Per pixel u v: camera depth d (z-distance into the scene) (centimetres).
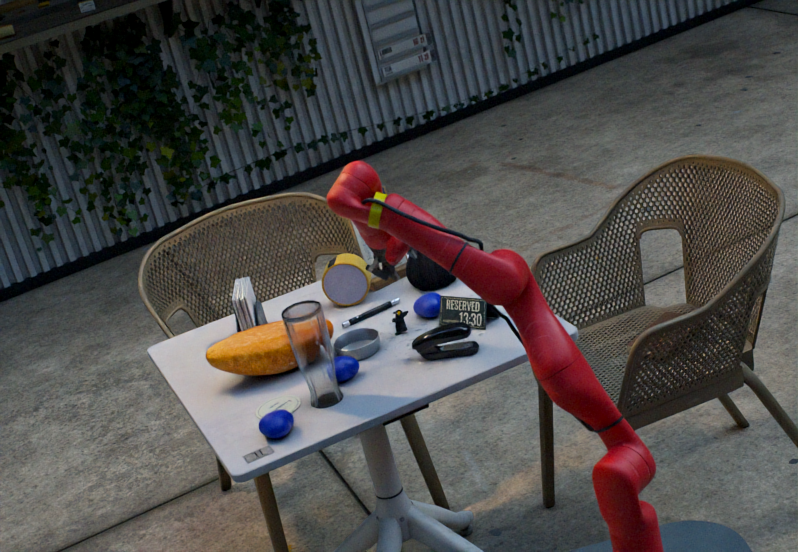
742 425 358.1
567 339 241.5
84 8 566.8
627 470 238.9
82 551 382.3
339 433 252.8
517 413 395.1
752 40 687.0
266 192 640.8
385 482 300.8
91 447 441.5
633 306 336.5
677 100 626.9
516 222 534.4
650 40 724.1
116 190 608.1
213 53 604.7
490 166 604.3
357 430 254.2
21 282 596.2
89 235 606.8
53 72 573.1
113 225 611.8
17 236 590.6
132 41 583.8
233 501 387.7
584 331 332.1
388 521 303.3
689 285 331.2
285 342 277.0
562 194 550.7
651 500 338.8
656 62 691.9
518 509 349.3
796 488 328.9
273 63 626.5
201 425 269.1
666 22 726.4
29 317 567.9
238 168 631.4
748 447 350.1
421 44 654.8
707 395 298.0
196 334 312.6
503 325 278.0
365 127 650.2
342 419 257.2
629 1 712.2
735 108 597.0
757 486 333.5
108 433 448.0
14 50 570.3
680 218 330.1
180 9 601.6
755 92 610.6
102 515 398.5
